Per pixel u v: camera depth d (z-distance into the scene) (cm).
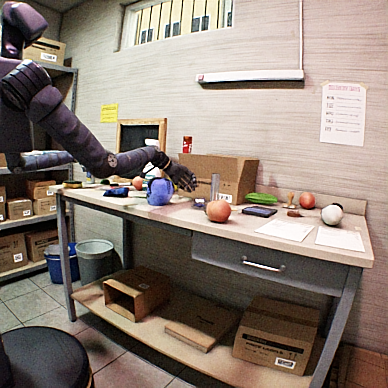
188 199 124.8
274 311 116.7
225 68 140.2
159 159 107.9
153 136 147.5
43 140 235.1
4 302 156.2
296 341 95.7
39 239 208.0
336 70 110.7
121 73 180.9
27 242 205.1
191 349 114.4
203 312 139.4
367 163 109.6
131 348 137.2
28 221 191.3
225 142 146.1
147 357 131.2
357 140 110.6
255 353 104.7
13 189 215.0
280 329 102.8
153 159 106.6
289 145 128.3
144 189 131.7
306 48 116.2
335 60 110.0
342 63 108.6
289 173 130.0
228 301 156.9
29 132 67.1
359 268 65.6
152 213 97.0
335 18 105.9
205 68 146.4
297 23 116.0
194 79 151.0
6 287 175.0
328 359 71.7
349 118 111.1
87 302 143.7
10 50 65.4
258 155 137.3
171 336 123.0
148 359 129.7
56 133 64.0
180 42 152.7
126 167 86.3
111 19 181.9
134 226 190.1
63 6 204.6
